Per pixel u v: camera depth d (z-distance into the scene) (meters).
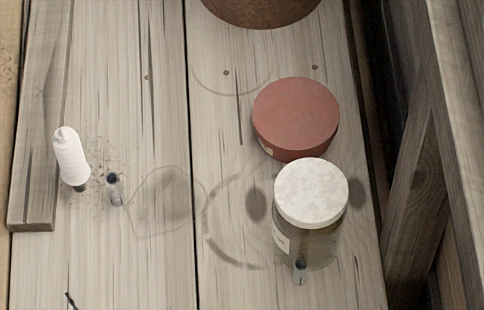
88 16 1.207
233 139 1.122
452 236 0.922
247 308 1.024
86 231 1.067
